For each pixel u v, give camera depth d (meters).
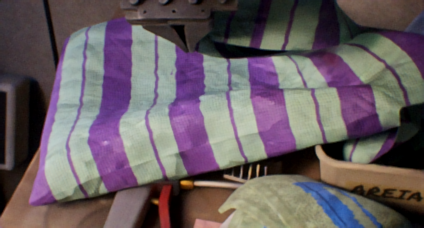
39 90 1.173
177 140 0.732
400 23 0.961
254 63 0.860
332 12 0.685
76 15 1.067
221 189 0.787
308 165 0.809
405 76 0.709
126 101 0.824
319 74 0.801
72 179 0.737
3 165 1.128
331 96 0.708
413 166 0.781
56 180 0.735
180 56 0.868
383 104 0.697
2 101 1.099
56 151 0.747
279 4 0.655
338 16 0.700
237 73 0.855
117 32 0.878
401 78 0.709
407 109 0.751
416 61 0.717
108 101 0.825
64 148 0.743
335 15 0.691
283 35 0.674
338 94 0.708
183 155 0.737
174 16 0.578
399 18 0.957
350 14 0.969
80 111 0.811
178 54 0.869
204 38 0.661
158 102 0.812
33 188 0.739
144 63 0.862
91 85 0.841
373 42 0.749
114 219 0.730
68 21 1.077
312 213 0.673
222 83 0.841
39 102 1.188
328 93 0.710
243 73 0.854
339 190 0.703
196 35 0.620
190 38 0.628
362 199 0.683
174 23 0.590
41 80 1.159
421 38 0.734
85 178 0.738
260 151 0.732
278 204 0.686
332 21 0.689
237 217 0.697
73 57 0.869
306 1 0.659
